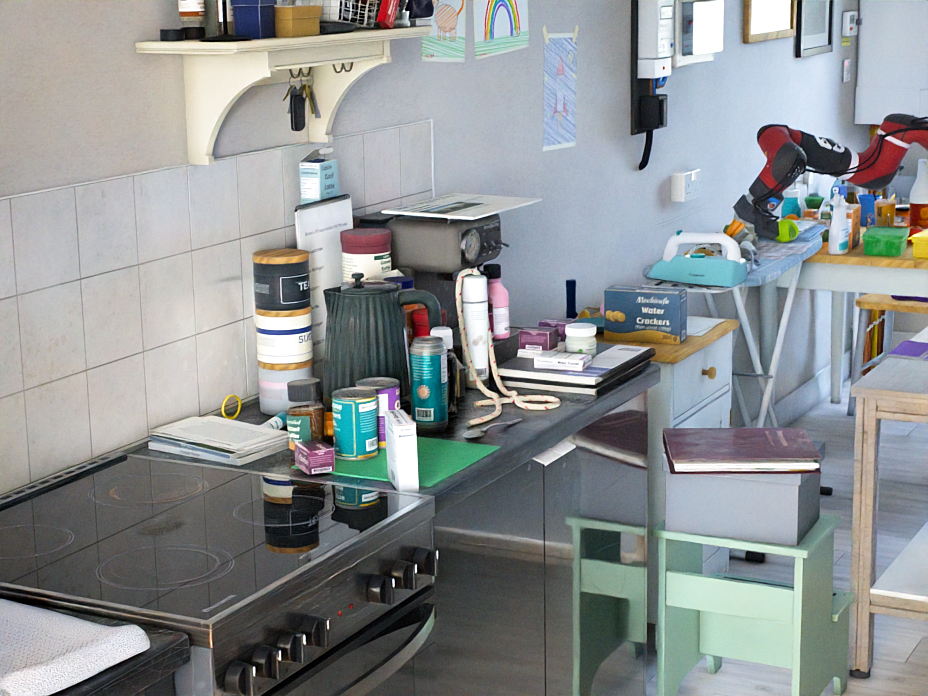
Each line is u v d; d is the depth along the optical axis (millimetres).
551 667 3328
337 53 3256
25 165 2789
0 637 2176
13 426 2805
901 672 4350
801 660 3874
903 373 4288
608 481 3506
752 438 3886
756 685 4288
